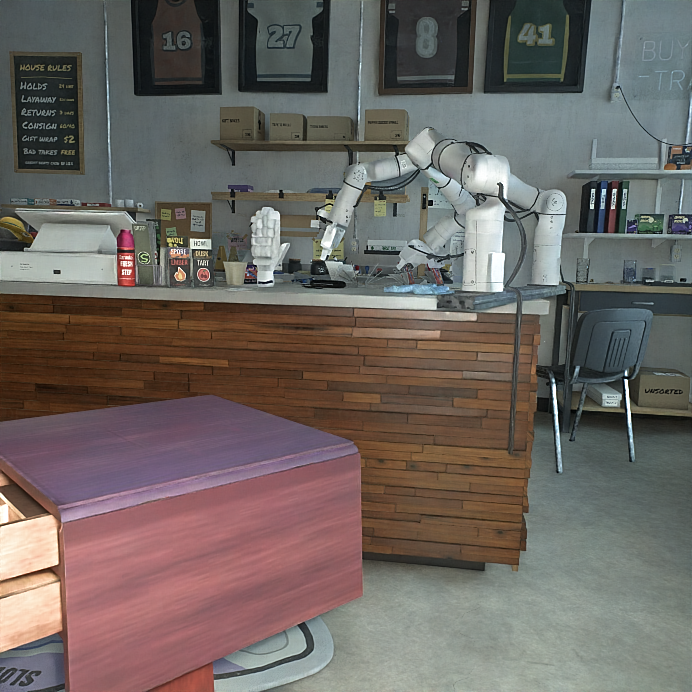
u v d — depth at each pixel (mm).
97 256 2128
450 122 4427
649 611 1967
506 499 2025
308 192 4620
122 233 2090
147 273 2129
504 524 2032
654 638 1826
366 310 2017
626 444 3799
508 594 2035
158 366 2128
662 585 2130
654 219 4097
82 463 884
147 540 791
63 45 4736
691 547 2427
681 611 1975
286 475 924
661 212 4313
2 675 1573
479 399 1998
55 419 1112
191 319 2100
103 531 755
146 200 4794
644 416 4489
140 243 2092
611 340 3175
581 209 4314
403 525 2080
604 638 1816
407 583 2083
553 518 2654
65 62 4739
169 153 4726
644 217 4101
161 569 805
